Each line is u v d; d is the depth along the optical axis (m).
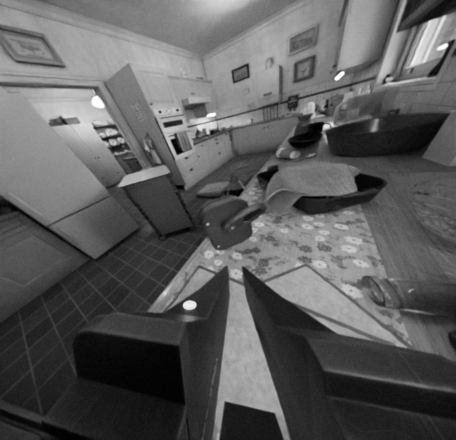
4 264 1.094
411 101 0.879
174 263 1.284
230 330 0.196
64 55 1.636
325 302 0.201
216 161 3.391
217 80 3.588
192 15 2.080
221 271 0.094
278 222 0.359
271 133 3.525
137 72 1.708
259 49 2.911
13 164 1.029
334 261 0.248
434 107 0.698
